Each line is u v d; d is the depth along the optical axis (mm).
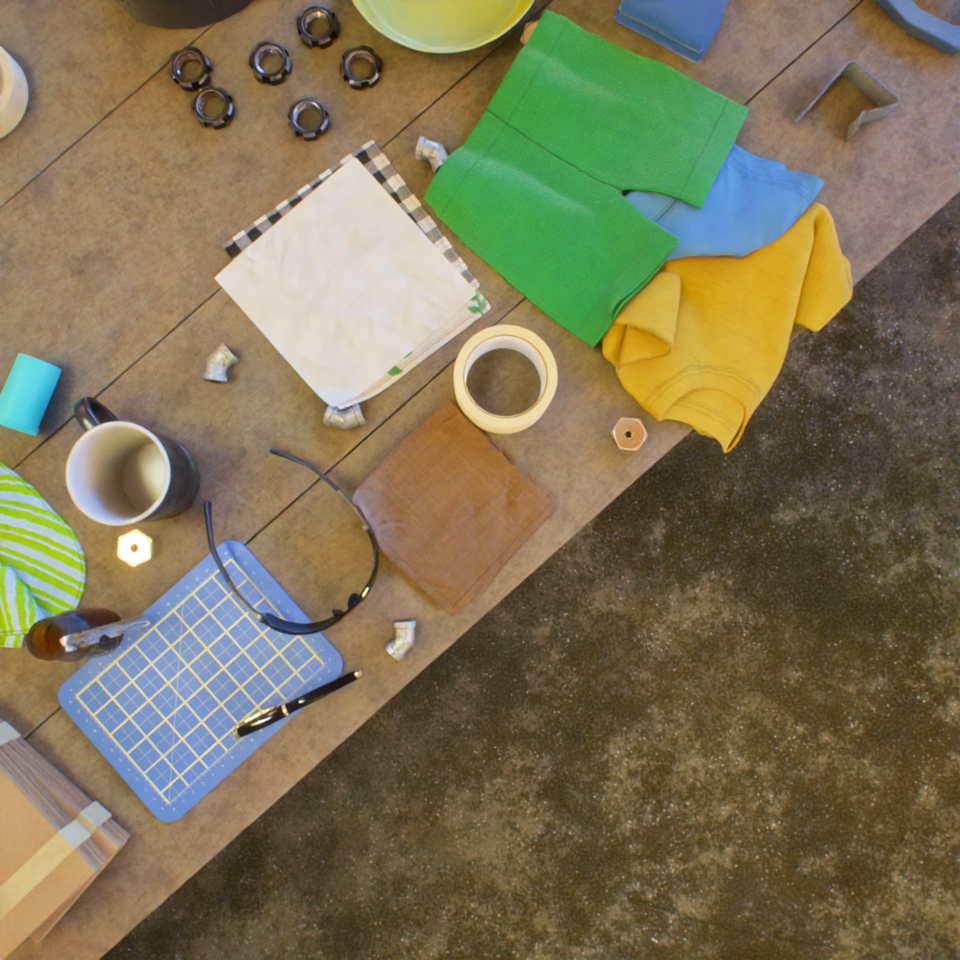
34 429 721
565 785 1522
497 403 747
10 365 748
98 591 740
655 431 745
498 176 736
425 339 746
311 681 734
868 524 1540
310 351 743
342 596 740
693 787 1521
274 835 1520
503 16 754
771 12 759
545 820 1520
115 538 742
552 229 735
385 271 746
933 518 1540
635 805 1520
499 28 750
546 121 748
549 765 1524
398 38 746
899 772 1522
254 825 1520
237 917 1514
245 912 1514
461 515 738
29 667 738
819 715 1526
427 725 1527
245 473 744
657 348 729
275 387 747
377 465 745
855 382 1550
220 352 727
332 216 748
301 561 741
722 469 1544
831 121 756
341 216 748
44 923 700
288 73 756
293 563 741
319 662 734
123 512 702
